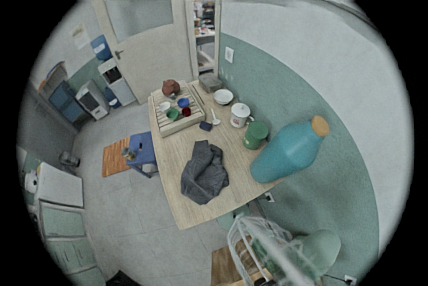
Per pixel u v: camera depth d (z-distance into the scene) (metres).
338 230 0.205
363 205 0.122
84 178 1.061
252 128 0.459
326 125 0.171
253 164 0.455
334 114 0.203
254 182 0.473
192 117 0.564
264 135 0.446
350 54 0.084
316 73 0.205
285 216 0.599
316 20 0.100
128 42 0.780
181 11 0.725
